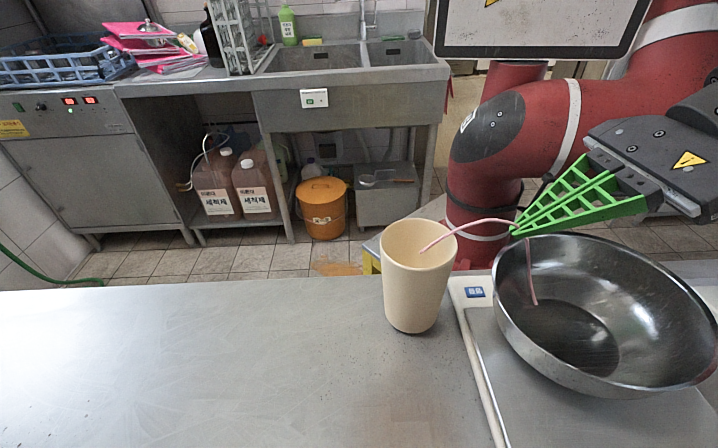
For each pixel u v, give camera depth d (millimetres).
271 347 371
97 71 1208
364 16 1568
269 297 425
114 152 1389
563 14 423
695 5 385
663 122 277
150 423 316
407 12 1561
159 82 1195
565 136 410
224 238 1832
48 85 1237
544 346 324
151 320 407
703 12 380
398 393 326
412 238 359
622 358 310
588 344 324
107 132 1326
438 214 845
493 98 464
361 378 339
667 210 1666
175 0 1532
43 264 1532
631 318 325
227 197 1592
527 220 313
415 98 1252
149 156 1401
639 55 430
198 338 384
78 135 1332
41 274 1399
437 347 362
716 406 304
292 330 386
